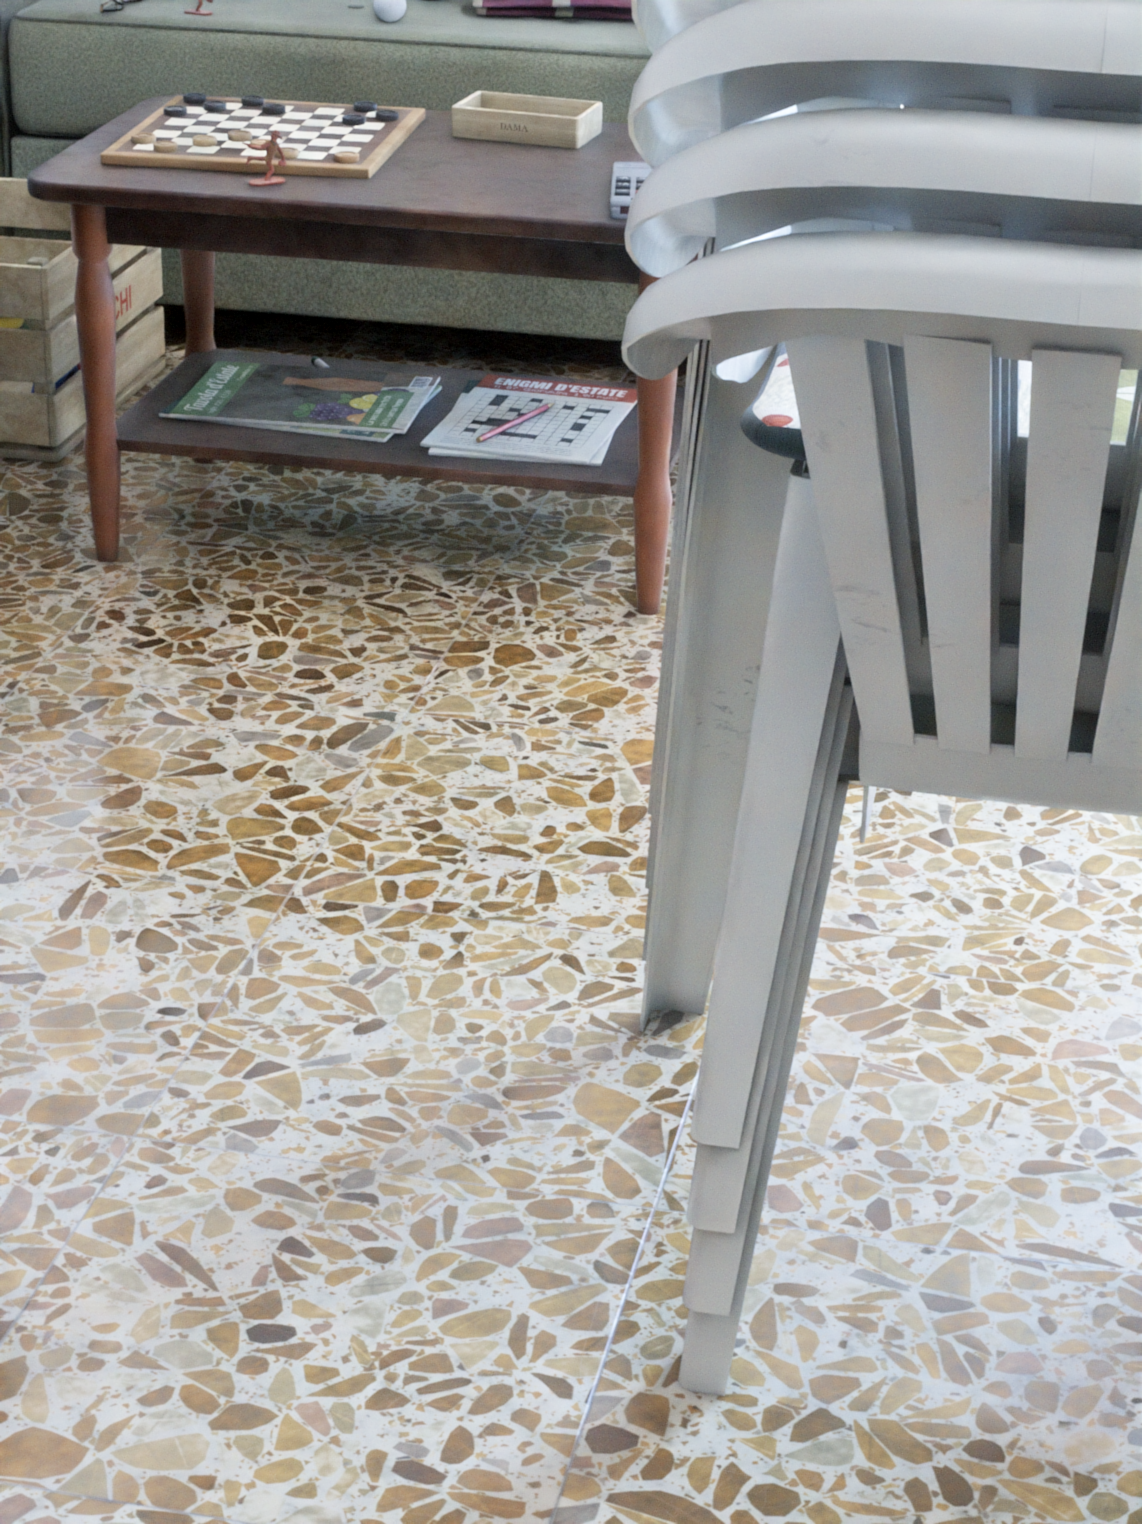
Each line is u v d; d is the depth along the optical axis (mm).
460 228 2943
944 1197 2125
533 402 3298
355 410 3253
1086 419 1553
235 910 2503
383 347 3984
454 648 3035
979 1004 2383
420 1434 1865
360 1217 2087
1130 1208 2117
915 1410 1898
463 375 3410
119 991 2373
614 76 3663
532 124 3197
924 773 1740
